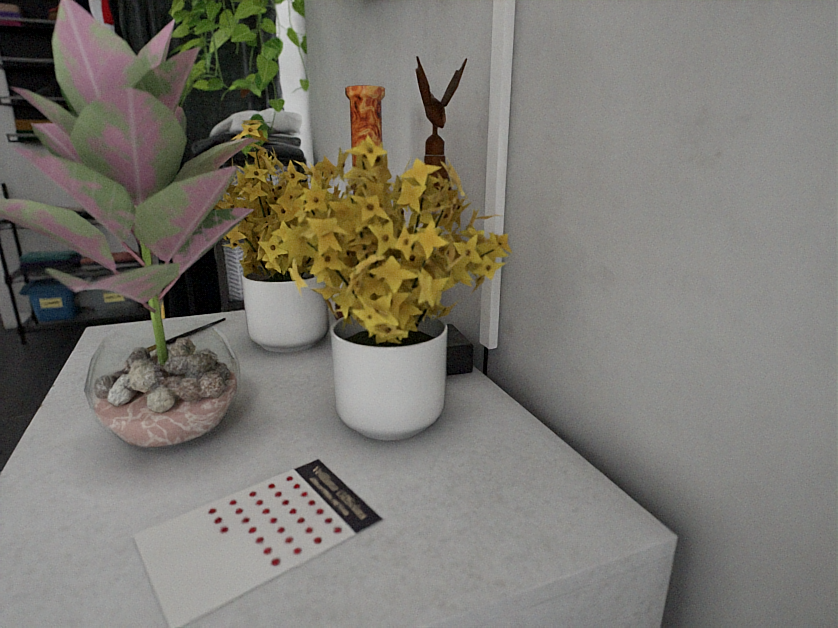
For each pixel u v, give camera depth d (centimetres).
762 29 30.8
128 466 45.8
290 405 56.3
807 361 30.6
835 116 27.8
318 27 134.0
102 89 38.4
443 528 38.7
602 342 47.0
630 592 37.8
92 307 293.2
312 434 50.8
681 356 39.0
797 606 32.9
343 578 34.3
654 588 38.8
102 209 40.0
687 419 39.2
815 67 28.4
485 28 59.3
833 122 27.9
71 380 61.9
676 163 37.5
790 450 32.1
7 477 44.3
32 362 239.5
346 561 35.7
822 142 28.5
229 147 44.1
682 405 39.4
